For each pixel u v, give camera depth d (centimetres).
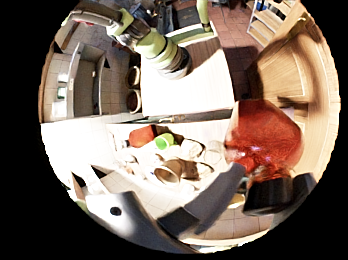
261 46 94.0
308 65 11.9
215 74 36.2
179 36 25.4
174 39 26.0
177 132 43.6
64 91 19.2
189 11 127.4
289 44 20.6
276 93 49.3
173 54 27.2
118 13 7.2
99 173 41.3
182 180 43.7
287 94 35.8
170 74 37.4
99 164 47.8
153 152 49.0
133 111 99.2
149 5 84.3
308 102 16.7
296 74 23.5
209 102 37.2
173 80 41.3
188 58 34.9
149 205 30.5
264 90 68.8
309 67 11.6
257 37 89.2
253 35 91.6
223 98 35.5
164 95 43.5
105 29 56.5
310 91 14.4
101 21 5.3
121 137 60.1
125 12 8.1
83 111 45.8
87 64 47.1
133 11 60.0
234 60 110.3
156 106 45.1
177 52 27.8
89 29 31.6
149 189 48.2
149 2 78.6
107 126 69.5
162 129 46.2
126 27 11.7
